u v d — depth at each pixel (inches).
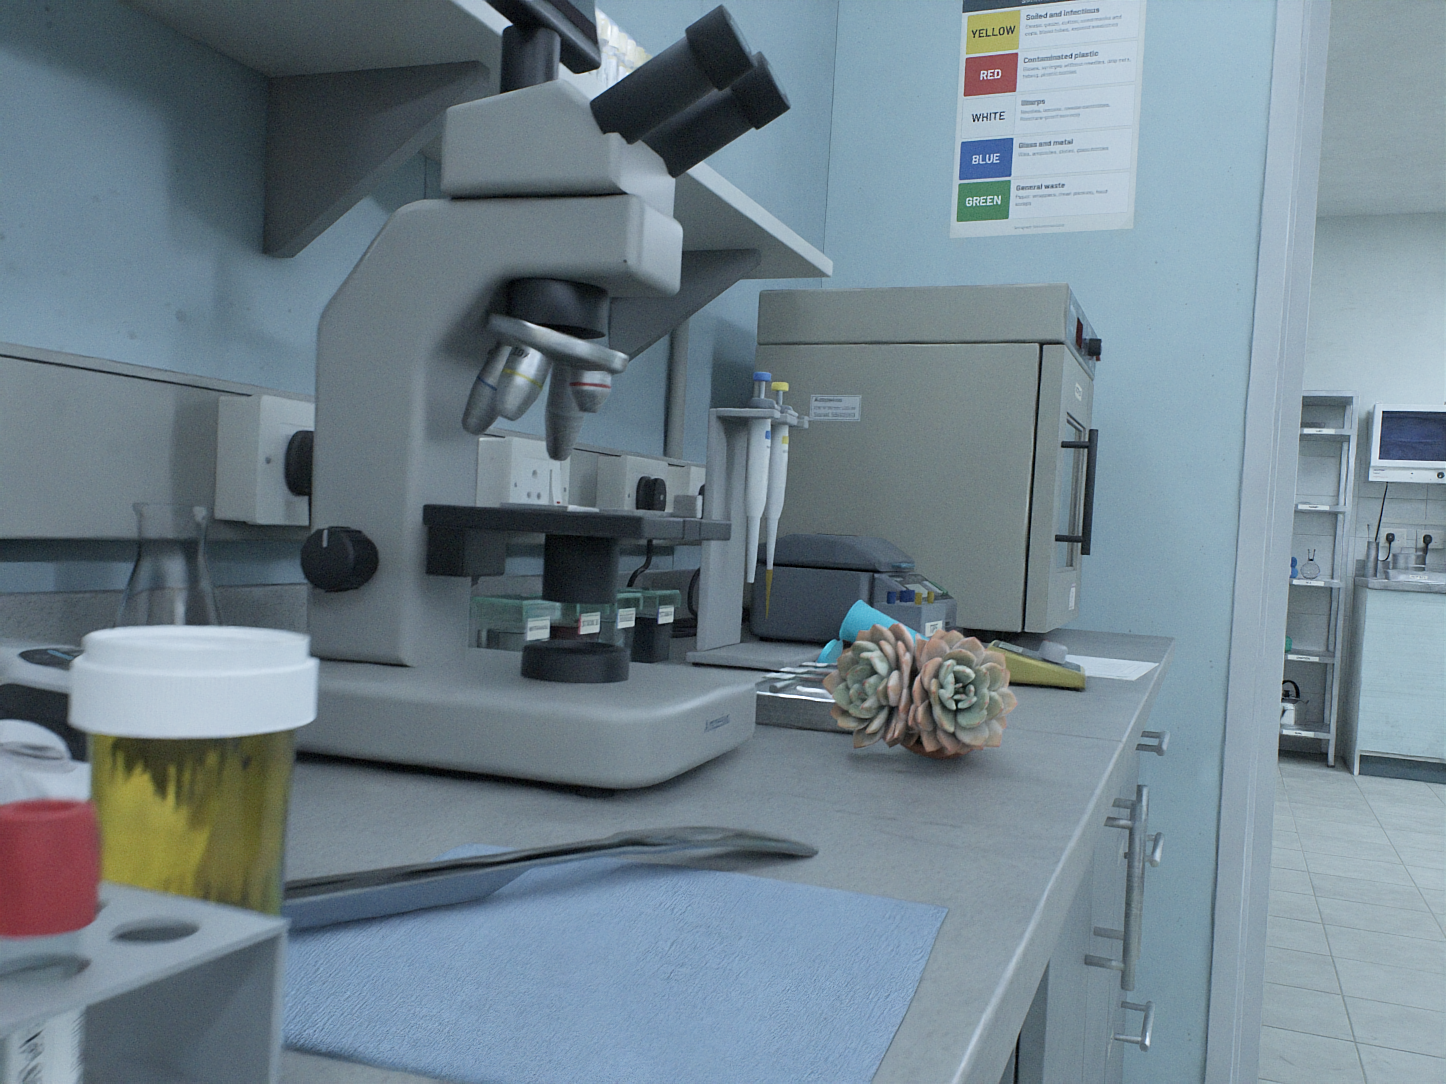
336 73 37.02
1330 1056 101.27
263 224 38.11
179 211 35.13
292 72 37.34
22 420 28.69
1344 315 253.48
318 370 28.36
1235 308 79.97
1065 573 69.72
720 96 27.26
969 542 64.21
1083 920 44.79
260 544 38.74
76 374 29.93
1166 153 81.37
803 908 17.70
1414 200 240.09
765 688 37.13
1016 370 63.32
